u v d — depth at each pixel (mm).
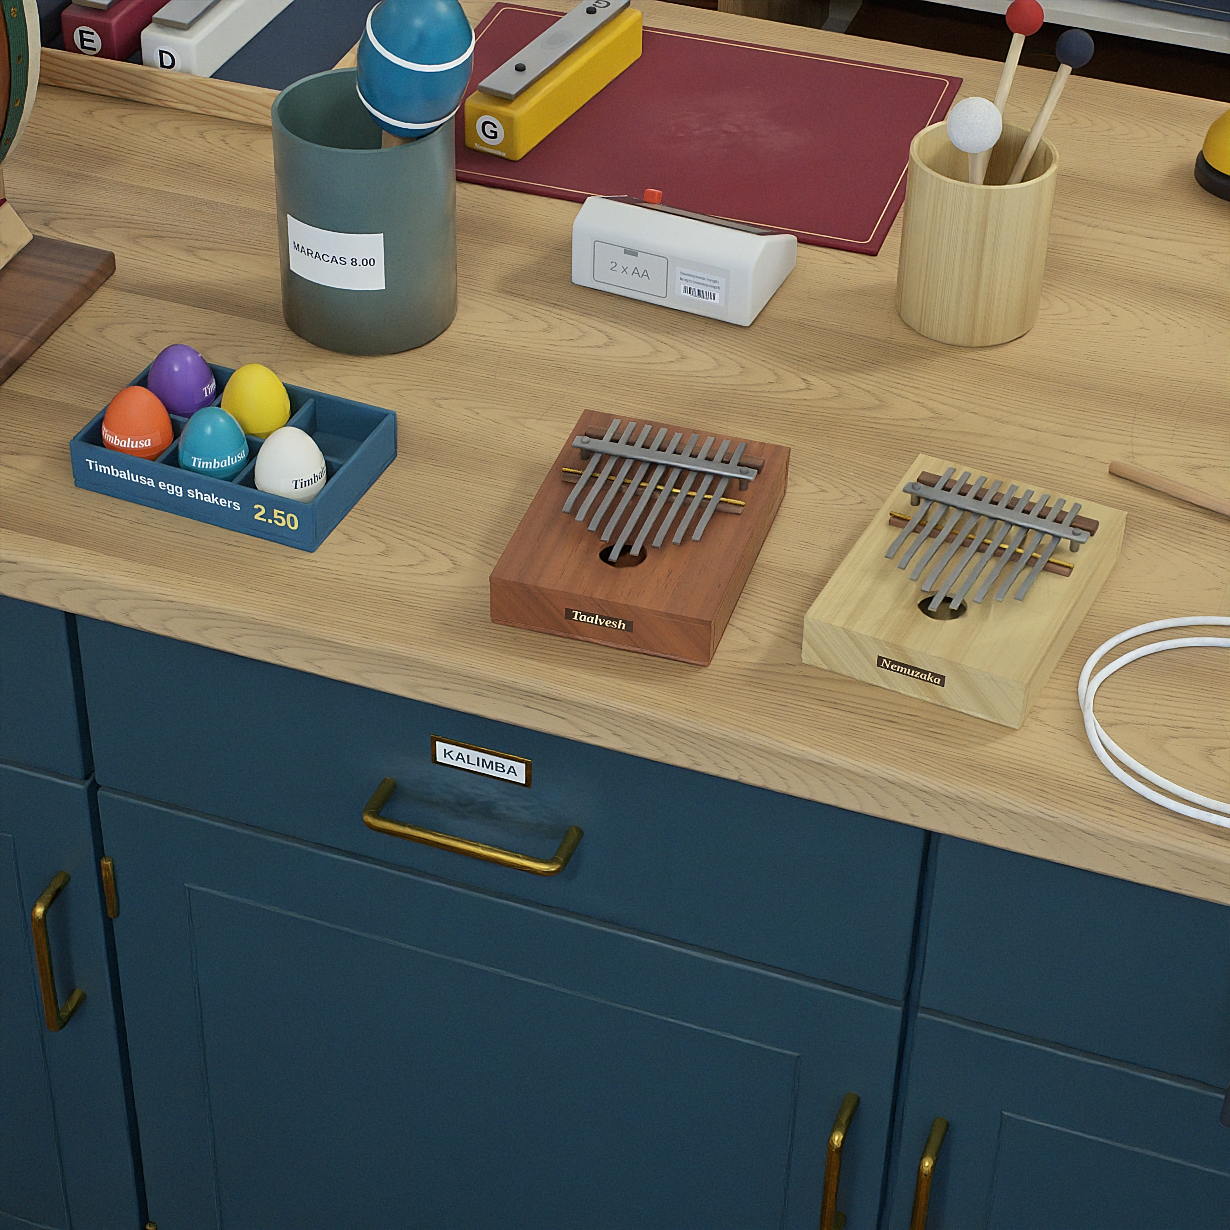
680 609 1549
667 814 1612
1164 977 1551
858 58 2163
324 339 1805
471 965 1743
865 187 1993
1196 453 1742
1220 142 1986
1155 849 1461
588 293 1878
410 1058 1820
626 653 1571
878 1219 1760
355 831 1712
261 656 1609
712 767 1537
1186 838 1458
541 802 1642
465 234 1936
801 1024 1674
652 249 1838
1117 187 2009
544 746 1615
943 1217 1730
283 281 1815
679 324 1849
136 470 1657
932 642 1530
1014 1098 1648
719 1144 1763
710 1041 1711
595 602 1557
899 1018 1643
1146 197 1999
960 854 1551
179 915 1818
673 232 1838
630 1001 1715
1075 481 1715
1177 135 2074
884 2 3607
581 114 2072
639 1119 1776
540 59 2030
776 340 1836
